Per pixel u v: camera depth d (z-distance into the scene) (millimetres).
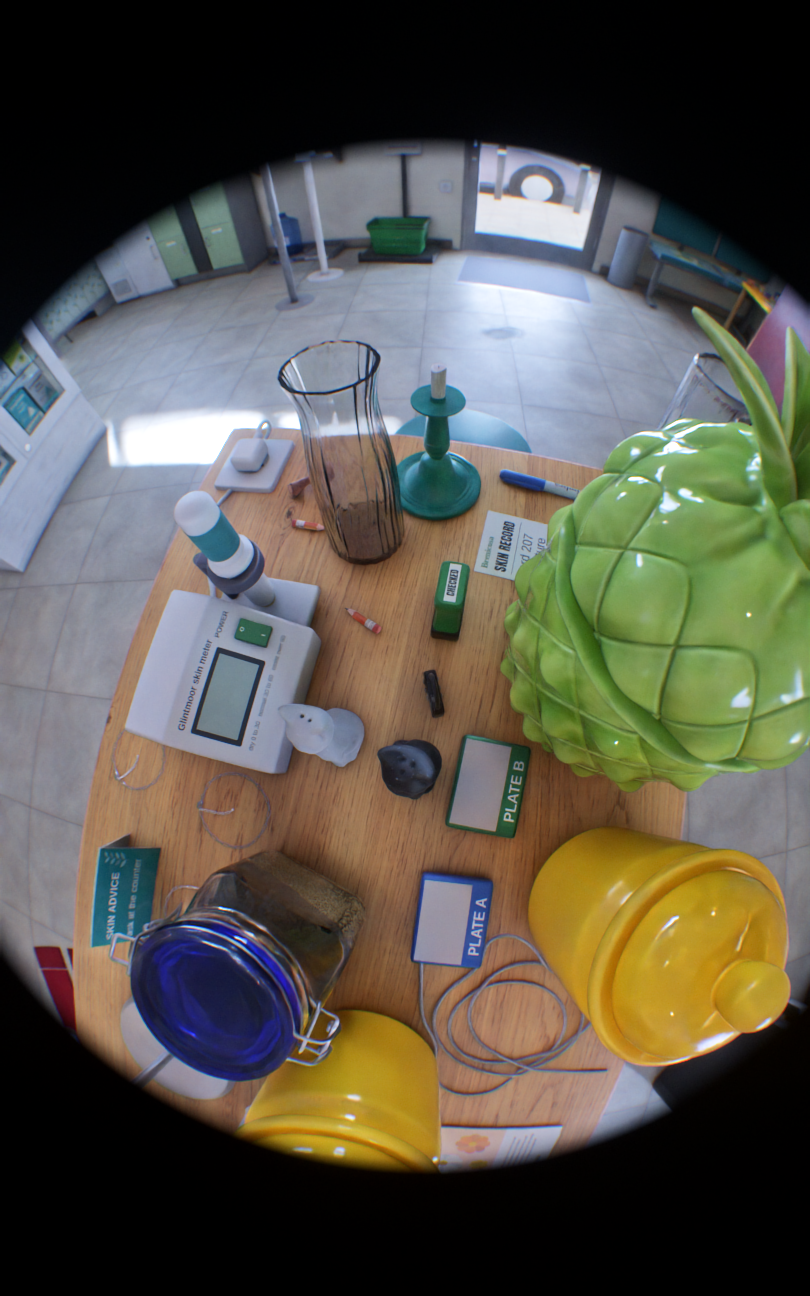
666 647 128
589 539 155
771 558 102
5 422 928
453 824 306
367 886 304
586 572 151
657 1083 685
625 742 166
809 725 105
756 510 106
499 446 802
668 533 121
